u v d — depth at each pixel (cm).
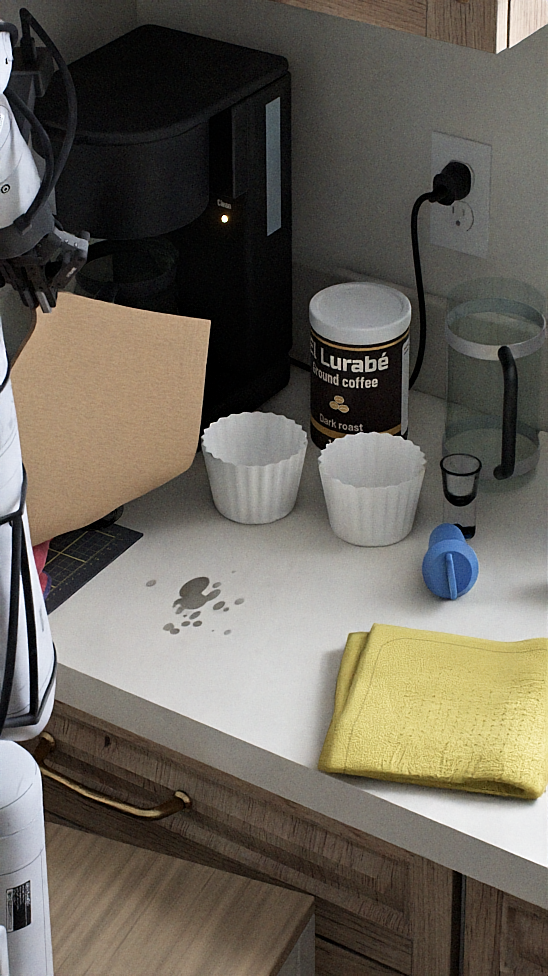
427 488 249.9
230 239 255.1
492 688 216.9
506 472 241.9
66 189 240.8
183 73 248.6
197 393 235.0
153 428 233.3
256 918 213.9
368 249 266.3
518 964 211.6
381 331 248.2
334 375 250.9
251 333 258.7
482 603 232.1
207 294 259.7
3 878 196.4
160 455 234.0
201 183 244.7
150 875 219.0
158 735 220.6
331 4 216.1
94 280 248.4
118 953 210.3
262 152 251.3
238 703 219.1
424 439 258.3
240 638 227.7
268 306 259.5
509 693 215.8
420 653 221.2
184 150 240.5
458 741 210.1
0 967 199.0
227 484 242.3
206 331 234.8
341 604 232.2
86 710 224.9
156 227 241.9
